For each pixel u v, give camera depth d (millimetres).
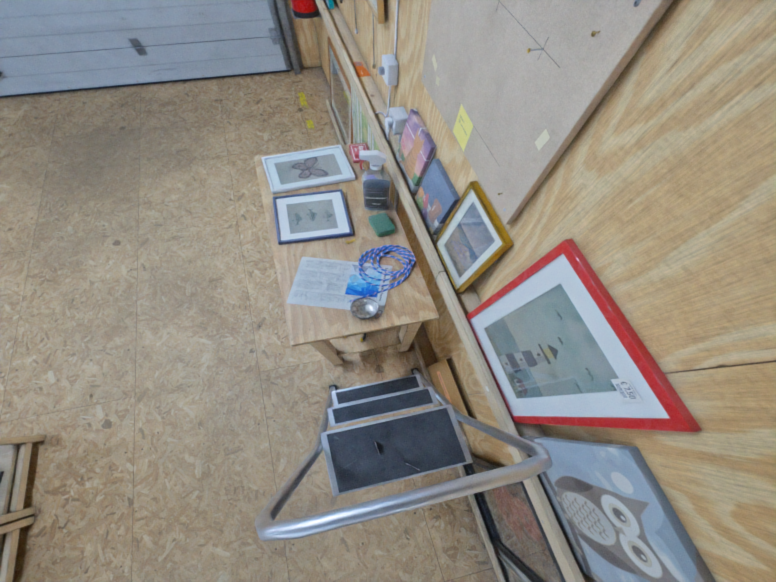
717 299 319
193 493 1450
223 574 1330
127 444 1528
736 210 285
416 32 810
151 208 2142
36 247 1985
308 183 1221
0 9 2096
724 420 346
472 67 583
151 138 2429
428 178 938
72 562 1332
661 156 332
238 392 1646
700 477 393
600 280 457
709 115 284
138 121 2507
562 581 838
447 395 1449
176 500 1437
